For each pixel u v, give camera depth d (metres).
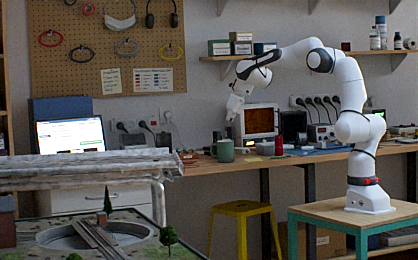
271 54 3.168
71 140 3.333
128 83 3.659
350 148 3.551
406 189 4.345
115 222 1.822
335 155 3.402
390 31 4.221
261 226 3.942
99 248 1.552
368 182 2.890
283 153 3.500
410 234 3.997
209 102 3.844
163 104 3.754
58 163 2.431
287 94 4.005
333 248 3.820
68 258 1.415
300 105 3.991
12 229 1.588
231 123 3.792
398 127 4.039
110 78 3.623
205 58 3.712
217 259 3.927
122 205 3.076
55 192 2.969
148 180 2.348
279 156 3.346
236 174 3.930
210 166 3.194
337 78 2.965
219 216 3.912
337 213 2.904
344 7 4.097
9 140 3.121
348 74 2.930
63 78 3.539
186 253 1.500
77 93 3.570
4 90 3.167
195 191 3.852
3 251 1.558
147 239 1.630
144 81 3.687
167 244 1.466
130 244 1.592
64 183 2.319
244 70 3.239
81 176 2.437
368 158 2.913
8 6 3.435
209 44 3.688
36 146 3.348
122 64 3.641
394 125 4.278
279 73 3.979
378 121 2.944
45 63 3.502
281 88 3.989
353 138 2.874
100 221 1.765
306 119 3.835
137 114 3.708
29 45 3.487
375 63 4.198
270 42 3.747
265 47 3.725
